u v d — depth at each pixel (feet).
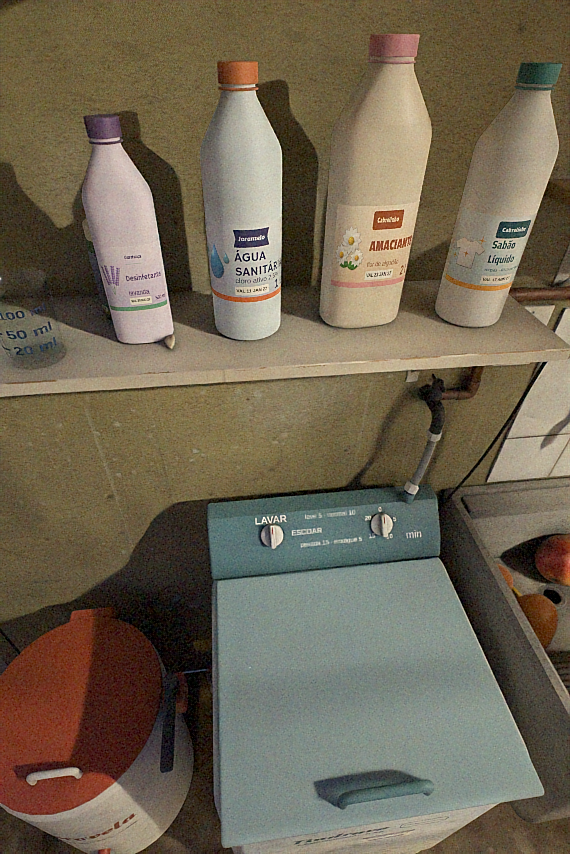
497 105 1.857
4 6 1.498
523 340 1.859
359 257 1.713
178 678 3.136
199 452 2.912
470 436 3.128
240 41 1.629
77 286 2.127
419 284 2.282
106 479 2.967
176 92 1.701
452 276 1.856
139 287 1.660
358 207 1.598
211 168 1.450
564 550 3.597
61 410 2.570
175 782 3.638
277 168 1.487
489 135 1.560
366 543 2.941
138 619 4.183
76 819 2.726
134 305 1.698
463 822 2.563
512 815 4.128
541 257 2.321
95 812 2.772
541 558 3.687
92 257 1.784
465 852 3.937
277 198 1.548
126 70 1.642
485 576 2.892
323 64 1.701
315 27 1.629
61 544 3.343
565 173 2.065
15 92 1.644
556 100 1.872
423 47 1.704
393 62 1.374
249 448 2.944
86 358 1.731
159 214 1.968
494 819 4.106
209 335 1.872
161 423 2.720
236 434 2.851
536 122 1.481
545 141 1.495
